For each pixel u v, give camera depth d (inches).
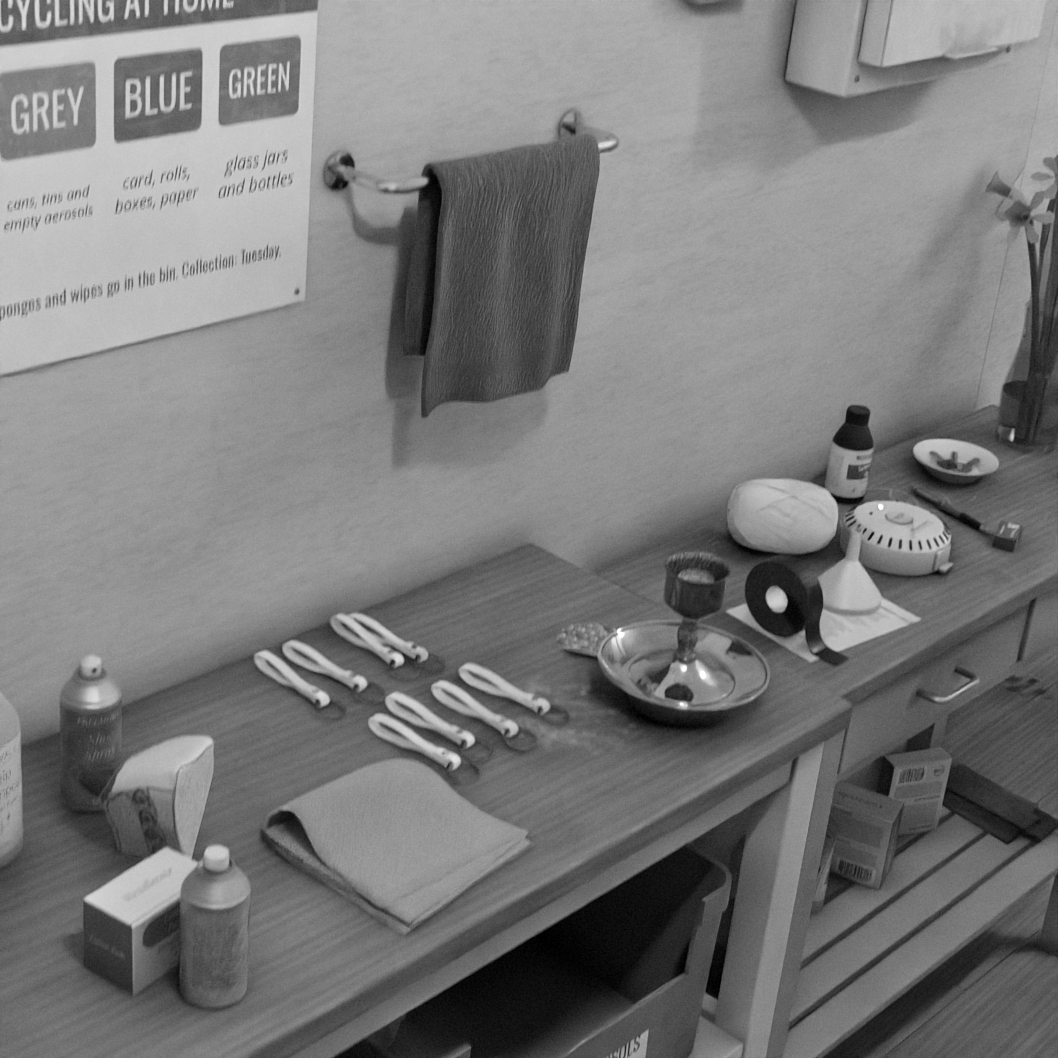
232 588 69.97
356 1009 55.85
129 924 53.59
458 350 69.35
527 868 61.52
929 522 89.09
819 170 88.26
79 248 59.33
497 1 69.01
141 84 58.80
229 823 62.22
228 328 65.25
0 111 55.55
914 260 97.62
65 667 65.41
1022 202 95.74
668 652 72.23
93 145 58.33
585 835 63.42
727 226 84.52
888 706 82.83
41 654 64.41
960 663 86.76
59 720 66.09
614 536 86.83
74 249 59.20
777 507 86.85
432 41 67.37
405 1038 76.15
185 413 65.22
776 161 85.47
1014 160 101.52
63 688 60.93
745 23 80.17
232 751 65.92
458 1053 63.71
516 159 68.28
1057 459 101.67
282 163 64.11
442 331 68.44
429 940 57.87
